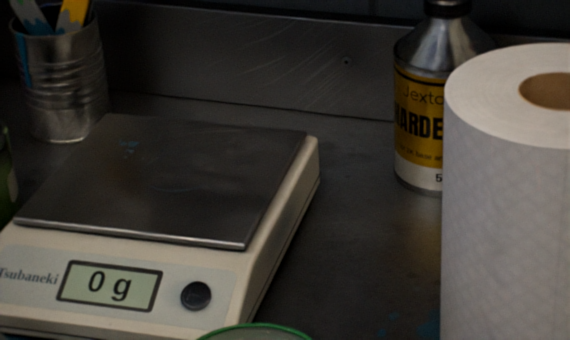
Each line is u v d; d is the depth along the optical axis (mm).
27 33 1062
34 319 791
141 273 794
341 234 900
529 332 606
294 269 861
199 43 1087
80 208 840
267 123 1071
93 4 1105
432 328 792
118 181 871
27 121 1099
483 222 590
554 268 582
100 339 783
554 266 581
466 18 898
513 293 598
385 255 871
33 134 1068
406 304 817
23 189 987
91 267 804
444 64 882
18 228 837
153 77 1126
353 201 942
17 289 806
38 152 1044
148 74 1126
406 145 934
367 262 864
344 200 944
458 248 618
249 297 782
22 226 839
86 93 1039
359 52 1034
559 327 600
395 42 932
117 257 804
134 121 957
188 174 875
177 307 775
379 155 1006
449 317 653
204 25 1075
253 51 1071
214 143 916
